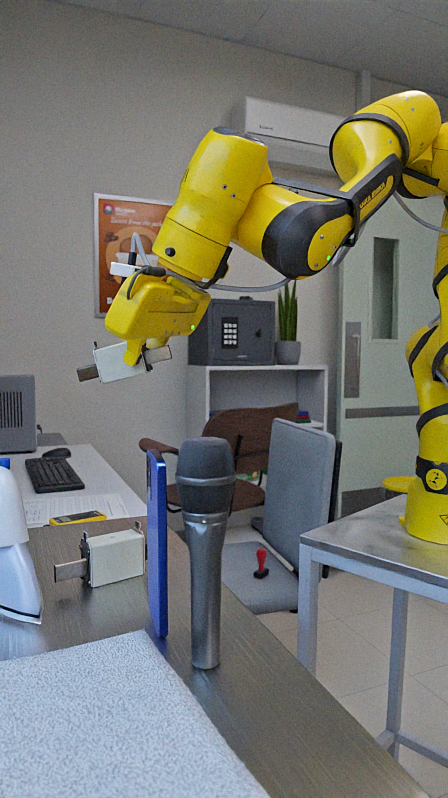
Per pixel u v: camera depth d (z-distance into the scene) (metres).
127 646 0.449
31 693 0.382
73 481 1.518
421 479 0.956
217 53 2.898
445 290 0.900
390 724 1.271
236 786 0.299
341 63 3.141
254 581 1.522
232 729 0.362
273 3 2.582
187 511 0.420
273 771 0.324
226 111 2.948
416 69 3.185
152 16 2.691
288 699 0.395
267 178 0.690
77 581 0.602
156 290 0.634
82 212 2.703
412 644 2.032
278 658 0.450
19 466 1.812
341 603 2.381
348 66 3.174
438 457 0.921
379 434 3.211
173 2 2.577
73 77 2.625
